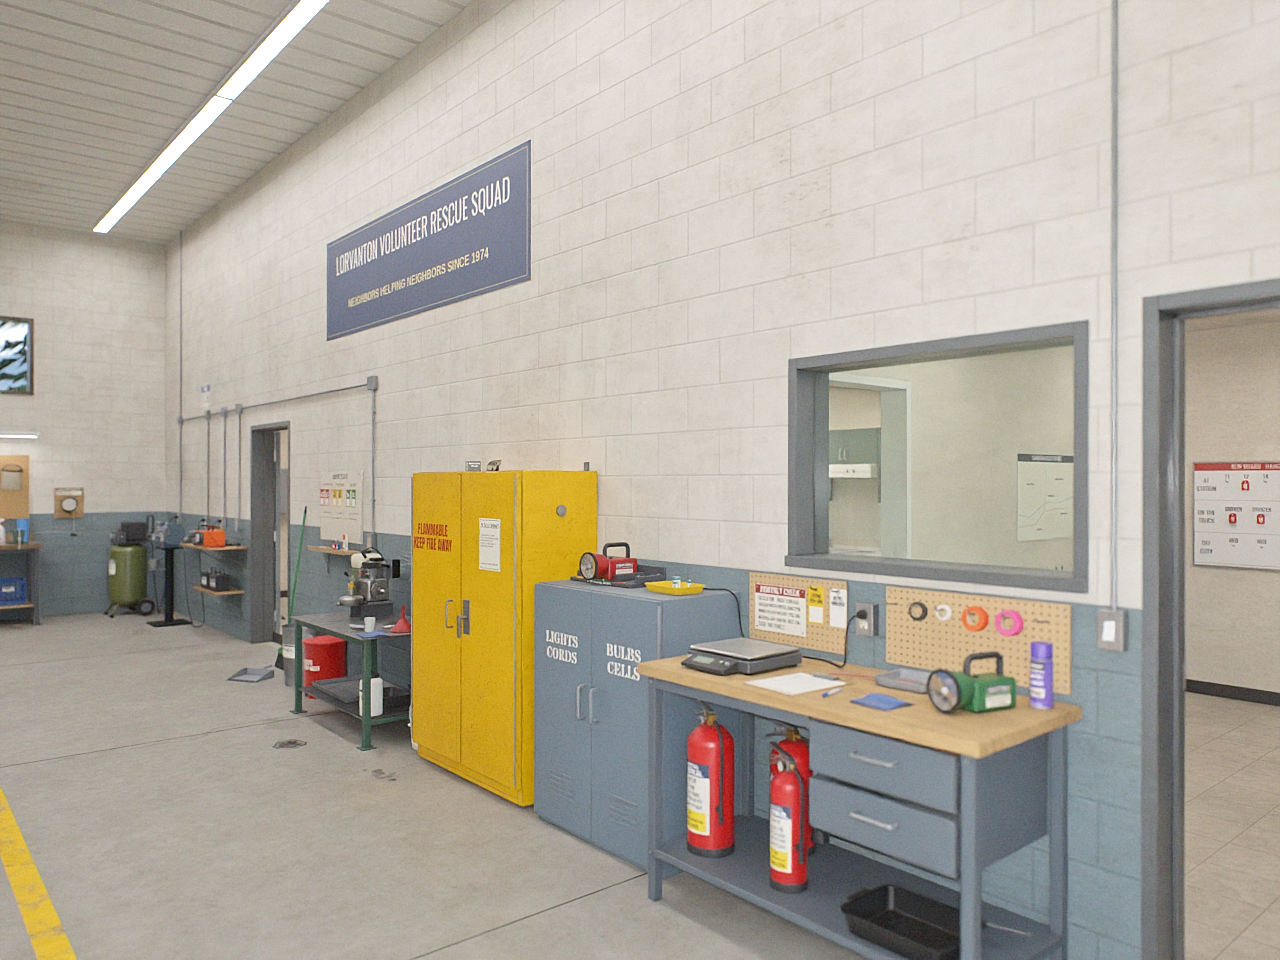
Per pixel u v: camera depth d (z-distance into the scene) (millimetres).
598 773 3916
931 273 3234
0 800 4533
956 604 3139
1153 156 2676
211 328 9983
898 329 3337
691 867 3293
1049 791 2910
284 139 7973
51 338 10734
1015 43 2998
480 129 5612
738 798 3918
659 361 4343
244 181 9089
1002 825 2642
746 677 3226
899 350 3325
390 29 6033
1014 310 3000
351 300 7091
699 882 3615
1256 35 2478
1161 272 2660
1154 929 2665
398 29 6032
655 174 4366
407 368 6365
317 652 6649
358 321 6989
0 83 6858
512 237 5324
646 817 3675
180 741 5568
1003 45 3030
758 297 3861
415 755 5289
